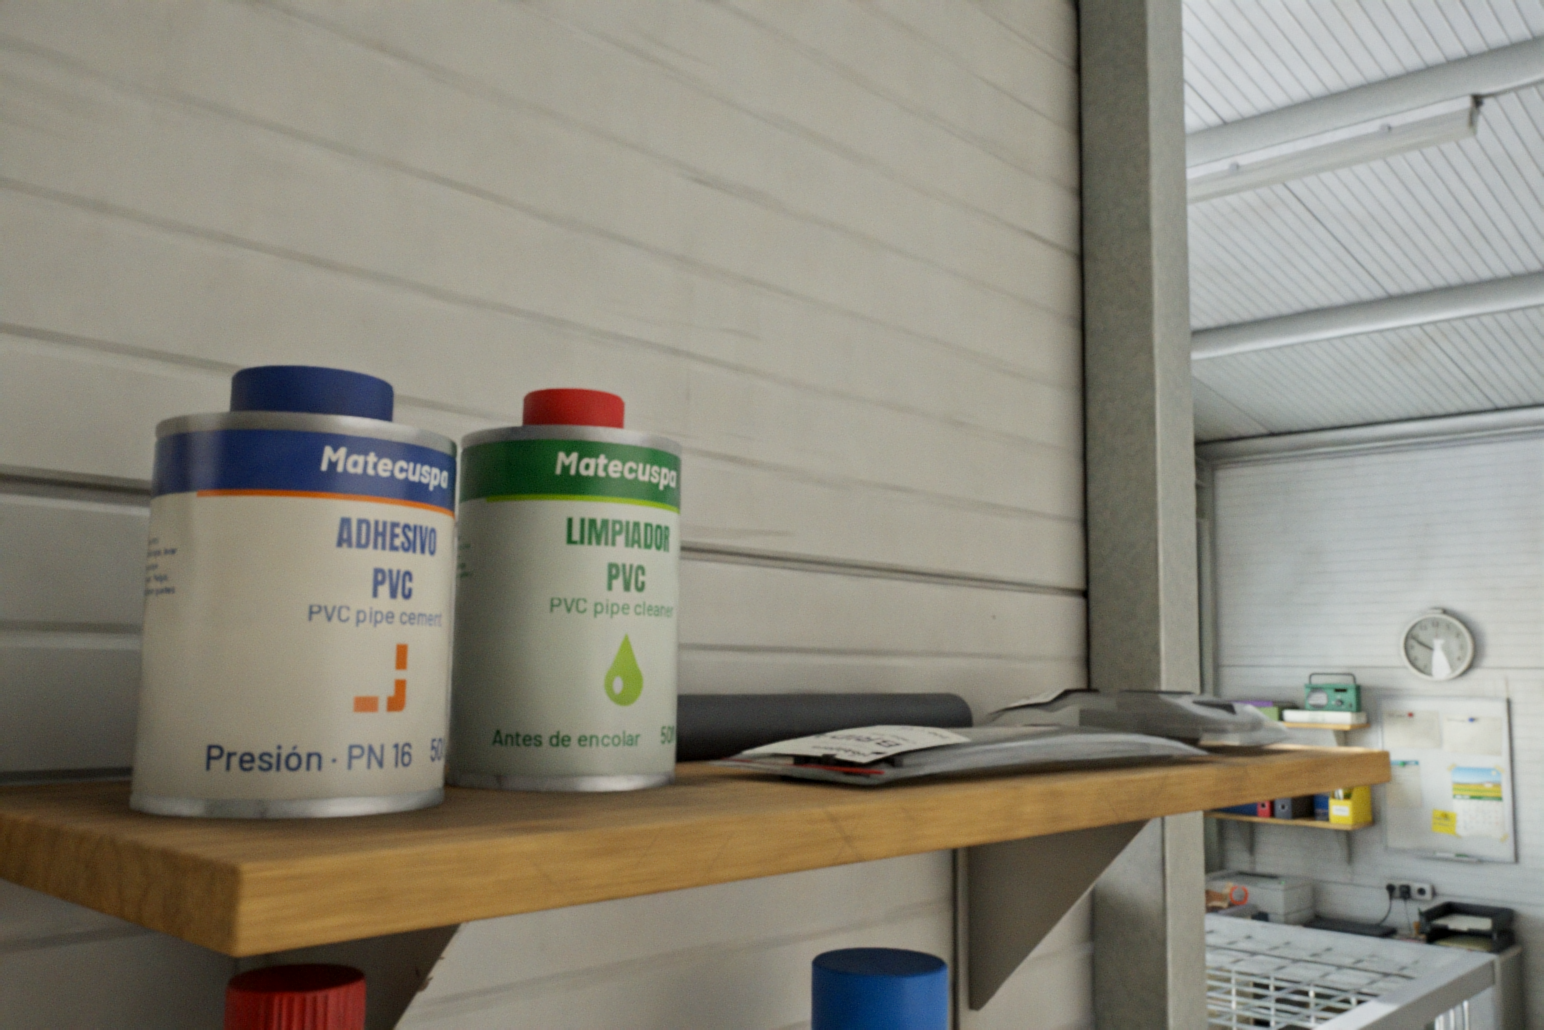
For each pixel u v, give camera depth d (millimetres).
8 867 359
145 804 365
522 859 324
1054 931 907
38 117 463
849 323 789
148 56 493
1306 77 3636
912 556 818
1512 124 3741
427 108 581
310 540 366
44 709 451
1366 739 6169
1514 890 5701
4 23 457
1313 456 6459
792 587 735
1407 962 1561
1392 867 6041
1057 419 958
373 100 561
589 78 651
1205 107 3835
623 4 672
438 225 581
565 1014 601
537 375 615
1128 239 970
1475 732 5852
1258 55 3564
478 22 604
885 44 835
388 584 377
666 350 678
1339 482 6363
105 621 467
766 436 728
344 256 546
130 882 306
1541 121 3711
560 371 625
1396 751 6066
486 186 601
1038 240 958
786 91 761
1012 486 907
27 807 374
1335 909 6191
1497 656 5832
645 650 464
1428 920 5618
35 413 455
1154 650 926
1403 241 4482
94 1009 456
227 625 361
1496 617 5848
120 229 481
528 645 450
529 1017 587
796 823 398
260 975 406
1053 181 980
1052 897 788
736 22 733
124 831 323
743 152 730
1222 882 6166
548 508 455
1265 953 1574
